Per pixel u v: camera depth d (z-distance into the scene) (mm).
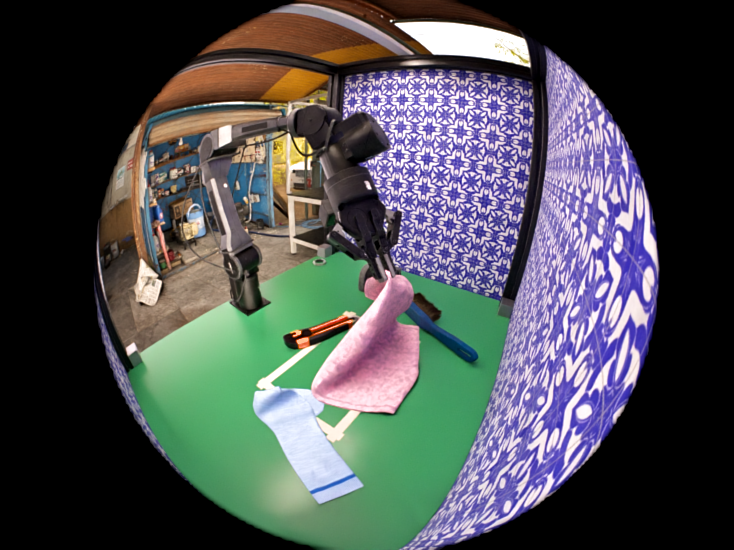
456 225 696
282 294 677
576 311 130
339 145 367
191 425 284
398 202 763
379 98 655
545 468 66
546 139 446
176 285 2438
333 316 609
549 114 393
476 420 361
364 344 393
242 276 552
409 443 329
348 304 658
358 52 2250
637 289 52
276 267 2782
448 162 639
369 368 465
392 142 696
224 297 2172
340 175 359
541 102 413
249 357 461
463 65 464
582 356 96
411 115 633
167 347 429
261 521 158
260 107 2990
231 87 2302
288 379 427
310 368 458
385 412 382
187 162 3889
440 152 639
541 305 259
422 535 152
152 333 1539
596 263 110
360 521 202
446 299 701
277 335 531
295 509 206
